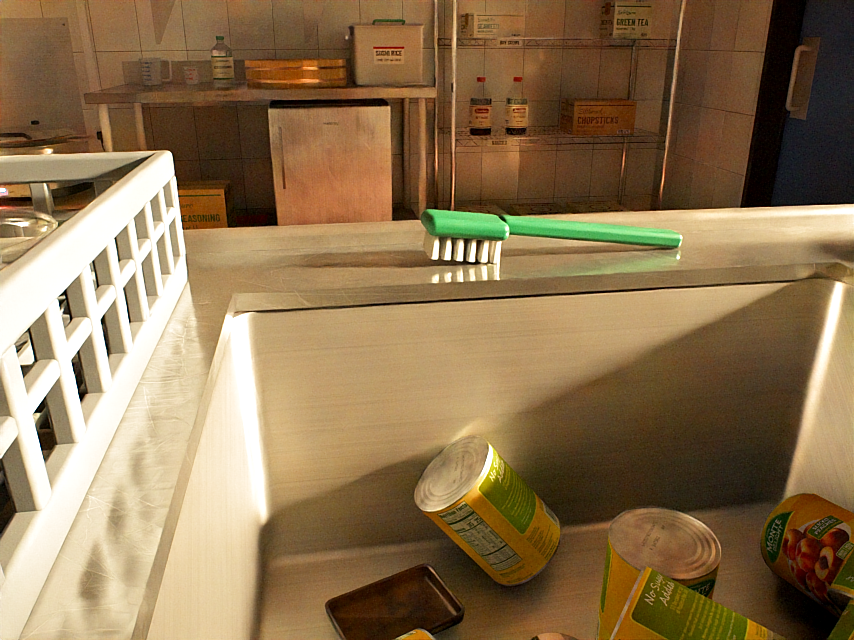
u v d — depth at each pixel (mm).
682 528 491
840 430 590
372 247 621
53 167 482
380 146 2880
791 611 546
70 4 3032
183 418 340
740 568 592
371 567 596
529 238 649
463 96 3460
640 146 3707
